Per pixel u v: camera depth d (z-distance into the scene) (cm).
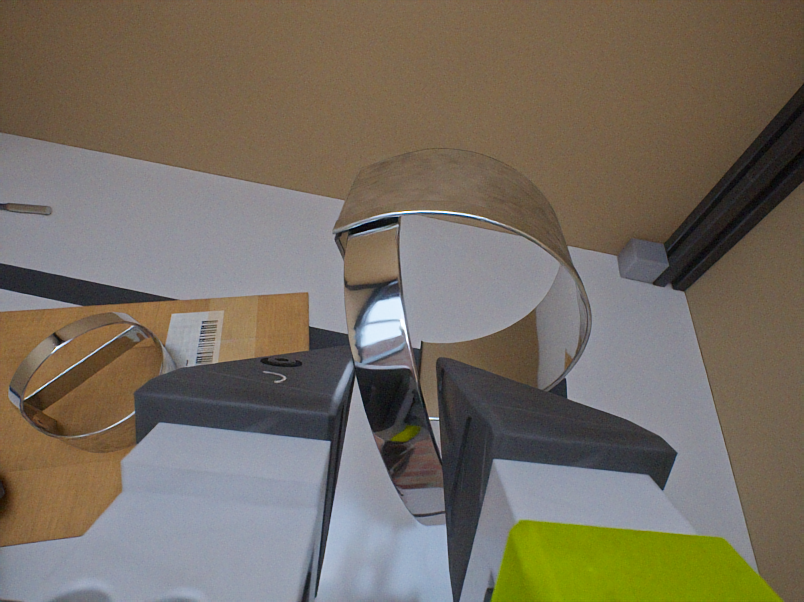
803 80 33.3
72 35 42.1
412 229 51.5
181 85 44.4
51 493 31.1
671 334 45.8
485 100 39.7
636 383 41.7
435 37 36.1
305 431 5.4
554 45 34.8
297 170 50.9
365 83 40.5
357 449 35.4
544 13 33.1
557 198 47.0
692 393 41.7
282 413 5.4
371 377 8.9
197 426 5.4
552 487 5.2
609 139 40.4
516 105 39.5
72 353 37.7
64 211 47.9
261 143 48.6
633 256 47.7
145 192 50.9
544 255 51.0
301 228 49.8
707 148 39.3
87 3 39.2
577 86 37.1
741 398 38.0
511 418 6.0
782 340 35.0
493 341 19.4
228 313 41.7
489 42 35.6
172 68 43.0
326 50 38.7
